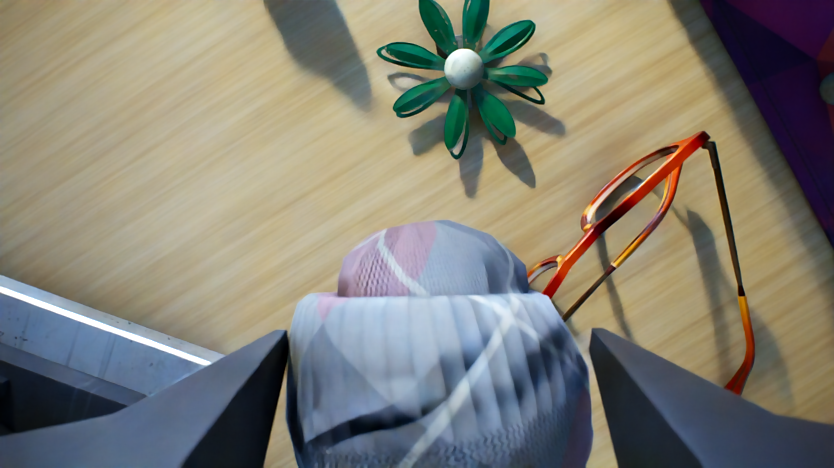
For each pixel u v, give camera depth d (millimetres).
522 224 277
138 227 273
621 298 281
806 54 270
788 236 280
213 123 270
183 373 262
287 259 276
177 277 276
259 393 109
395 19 268
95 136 269
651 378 100
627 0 269
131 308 277
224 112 270
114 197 272
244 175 272
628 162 276
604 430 286
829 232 278
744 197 278
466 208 276
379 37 268
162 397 95
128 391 260
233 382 101
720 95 274
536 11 269
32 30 265
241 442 98
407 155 273
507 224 277
